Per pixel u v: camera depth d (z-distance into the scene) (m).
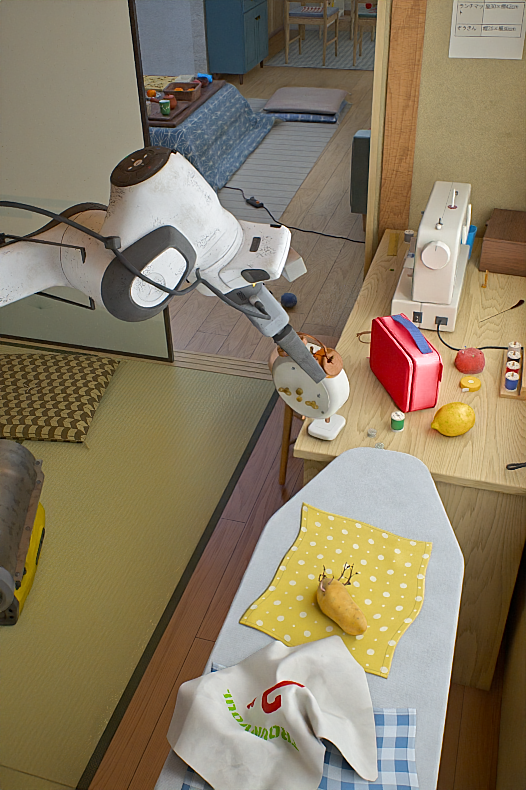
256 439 2.917
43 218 3.129
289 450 2.860
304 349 0.992
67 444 2.924
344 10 9.646
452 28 2.299
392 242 2.585
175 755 1.077
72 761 1.914
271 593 1.302
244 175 5.177
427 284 2.043
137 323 3.290
